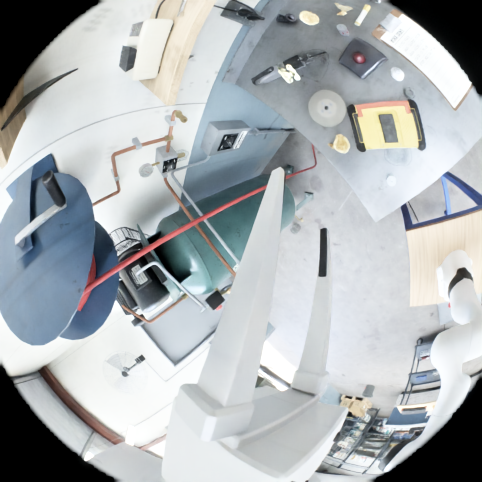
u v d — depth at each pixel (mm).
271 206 59
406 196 337
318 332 74
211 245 696
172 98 226
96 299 350
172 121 474
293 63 320
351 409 2283
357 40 151
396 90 198
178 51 143
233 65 418
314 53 278
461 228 216
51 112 129
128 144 467
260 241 52
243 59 407
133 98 326
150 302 580
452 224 247
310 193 1478
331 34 192
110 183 539
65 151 264
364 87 262
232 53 365
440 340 146
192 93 463
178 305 2914
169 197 987
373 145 329
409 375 747
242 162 1264
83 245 230
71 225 227
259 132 954
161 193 890
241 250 924
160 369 2124
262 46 346
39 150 167
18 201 128
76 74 110
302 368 68
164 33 111
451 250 267
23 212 138
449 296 222
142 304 576
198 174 999
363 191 439
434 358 135
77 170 356
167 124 524
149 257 655
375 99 263
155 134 525
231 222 887
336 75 292
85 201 260
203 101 532
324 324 74
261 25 260
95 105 243
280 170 70
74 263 208
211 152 763
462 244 220
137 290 563
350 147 401
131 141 466
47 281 159
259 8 177
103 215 637
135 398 1598
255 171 1618
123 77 236
